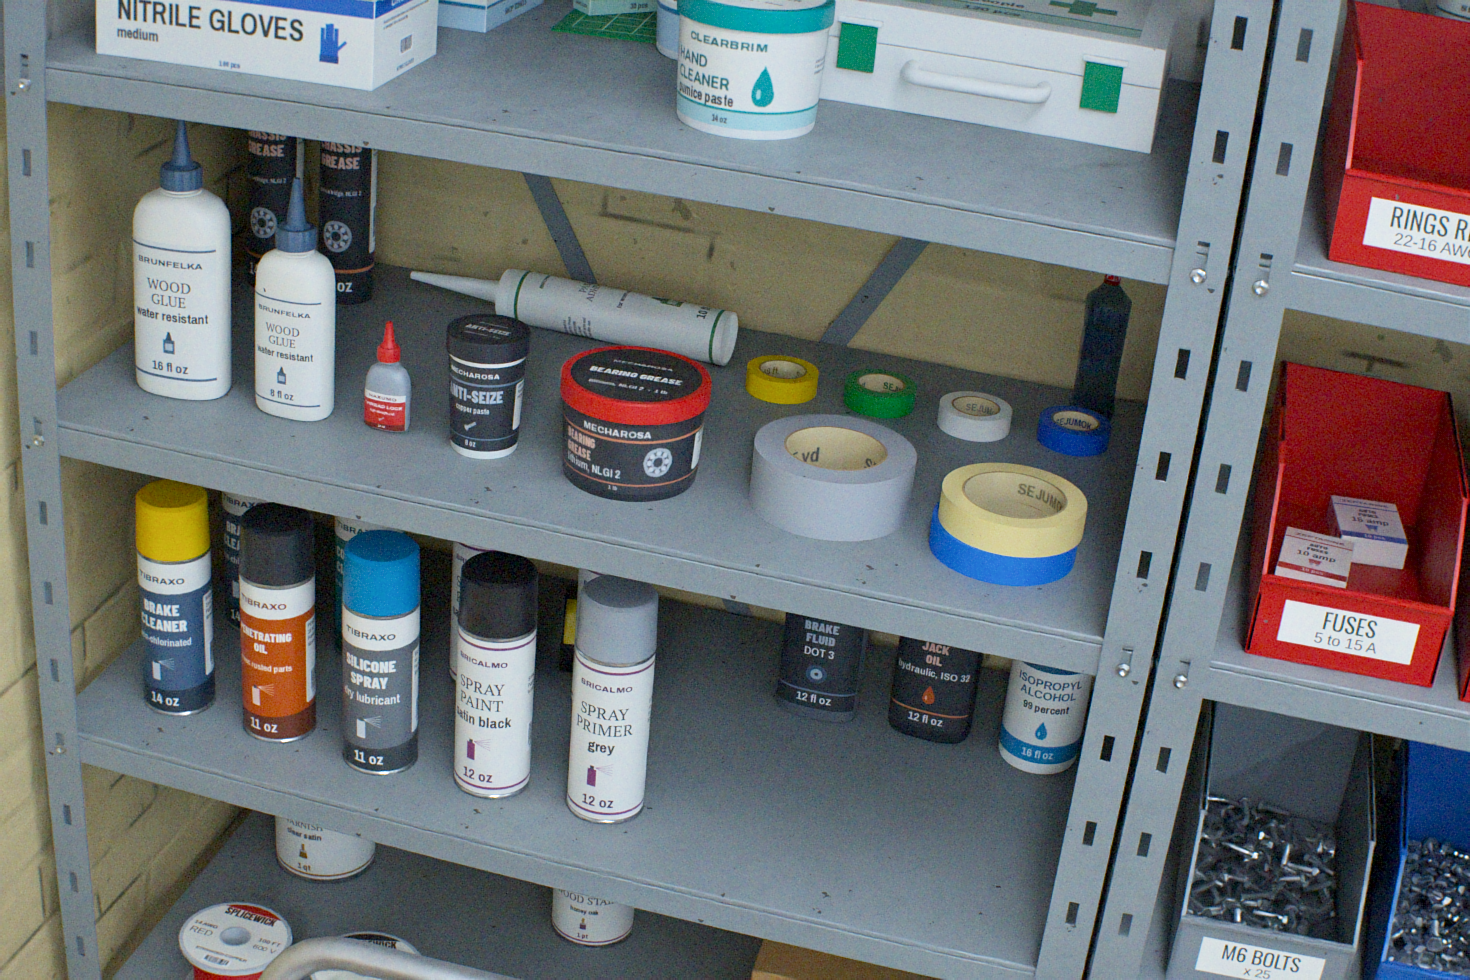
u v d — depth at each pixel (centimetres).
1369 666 148.7
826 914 168.4
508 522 160.2
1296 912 171.4
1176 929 163.3
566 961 213.0
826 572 156.3
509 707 174.9
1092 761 154.9
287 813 178.1
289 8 151.3
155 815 212.5
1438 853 179.0
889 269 192.1
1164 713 151.7
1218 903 171.5
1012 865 176.5
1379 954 159.2
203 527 179.0
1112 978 162.4
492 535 161.0
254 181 192.2
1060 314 190.4
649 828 177.0
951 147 151.7
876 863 175.3
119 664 191.7
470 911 218.8
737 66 146.2
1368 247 136.3
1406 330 135.7
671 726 191.4
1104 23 157.7
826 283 195.2
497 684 173.5
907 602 153.9
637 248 198.7
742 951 217.1
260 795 178.1
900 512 162.8
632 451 161.4
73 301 177.4
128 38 155.7
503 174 199.2
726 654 203.7
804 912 168.4
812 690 192.8
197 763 178.8
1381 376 176.1
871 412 182.0
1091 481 174.5
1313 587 146.8
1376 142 159.3
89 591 190.3
